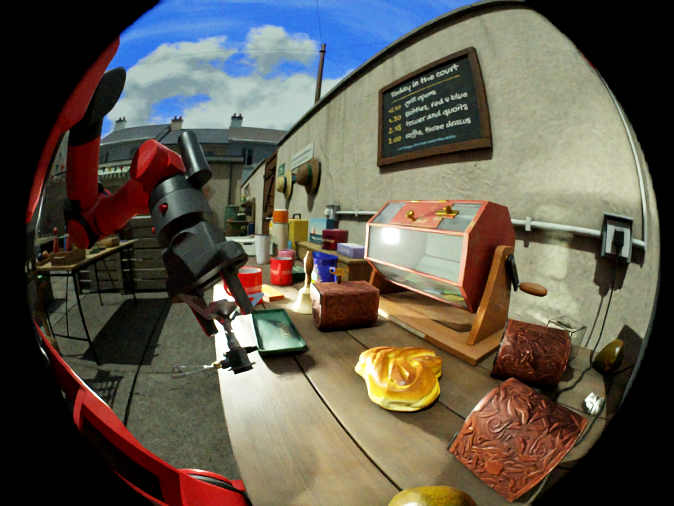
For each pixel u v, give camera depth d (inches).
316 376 13.96
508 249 16.58
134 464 4.20
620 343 7.29
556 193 18.42
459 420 9.52
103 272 80.72
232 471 23.56
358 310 20.48
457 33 23.49
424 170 36.32
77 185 8.54
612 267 12.42
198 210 10.36
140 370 41.80
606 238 12.30
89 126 6.18
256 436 8.42
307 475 6.55
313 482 6.19
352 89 53.53
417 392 10.39
